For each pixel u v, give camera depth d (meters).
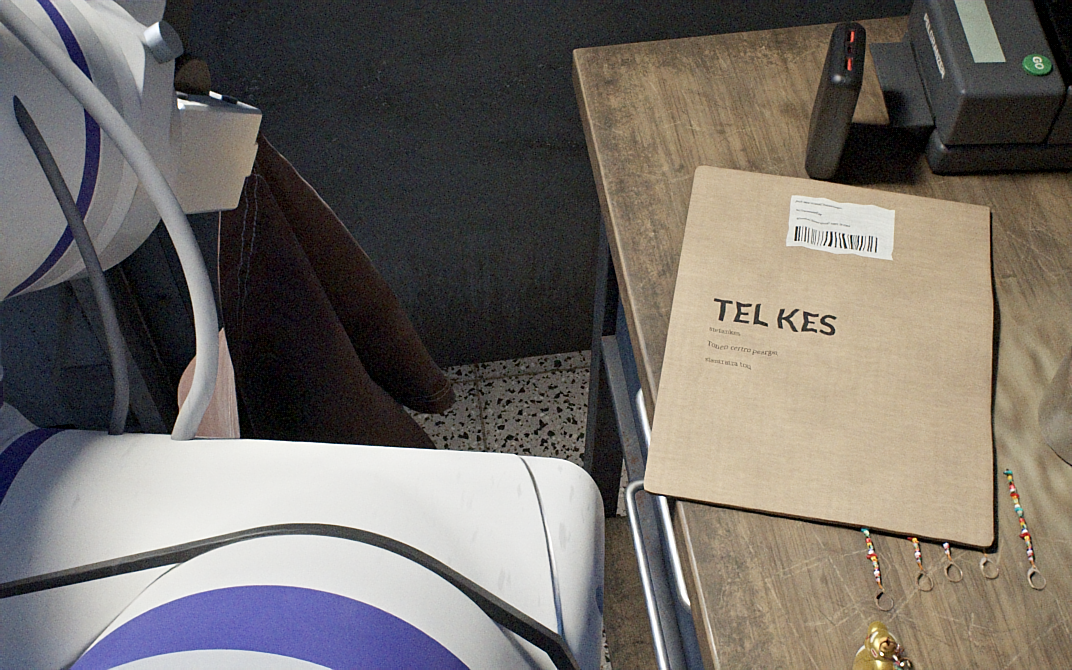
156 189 0.307
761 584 0.766
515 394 1.901
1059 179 0.950
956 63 0.899
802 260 0.895
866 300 0.872
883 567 0.773
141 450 0.297
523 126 1.527
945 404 0.832
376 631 0.213
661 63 1.019
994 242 0.916
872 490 0.794
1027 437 0.824
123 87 0.359
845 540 0.783
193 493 0.282
